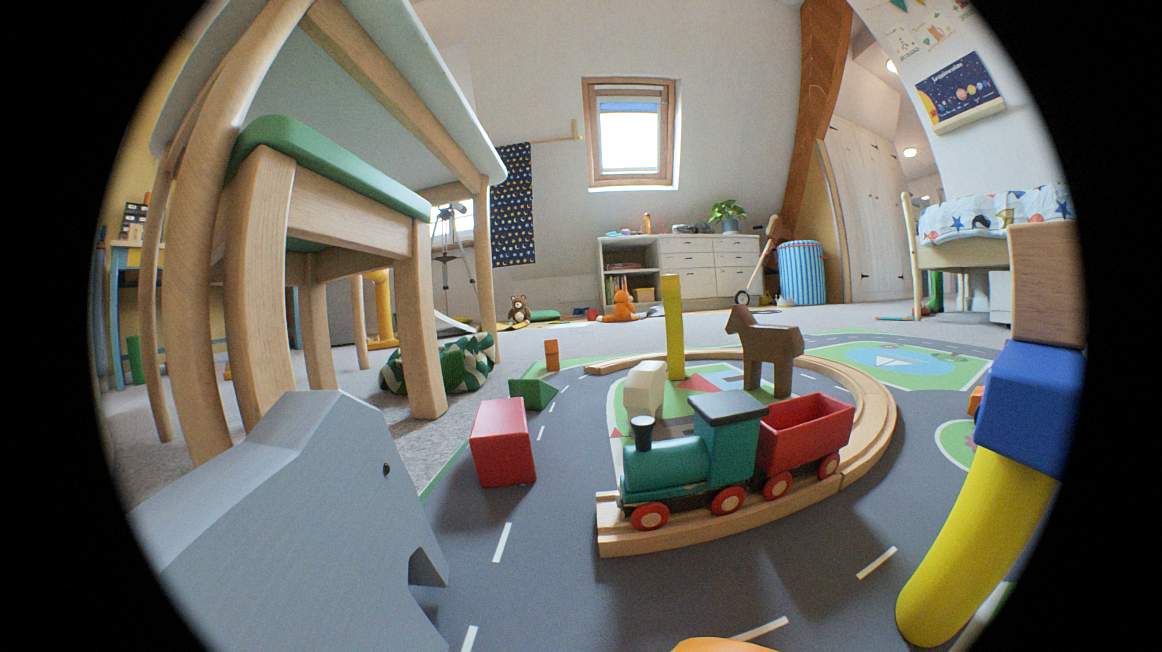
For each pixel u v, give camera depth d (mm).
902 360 263
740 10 1060
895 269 1644
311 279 286
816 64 1107
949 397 122
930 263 464
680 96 1682
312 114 207
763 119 1725
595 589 86
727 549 96
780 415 135
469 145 457
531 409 316
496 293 3166
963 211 260
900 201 1581
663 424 251
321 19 65
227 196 71
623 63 1504
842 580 51
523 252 1919
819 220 1772
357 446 54
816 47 997
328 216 149
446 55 1353
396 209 245
